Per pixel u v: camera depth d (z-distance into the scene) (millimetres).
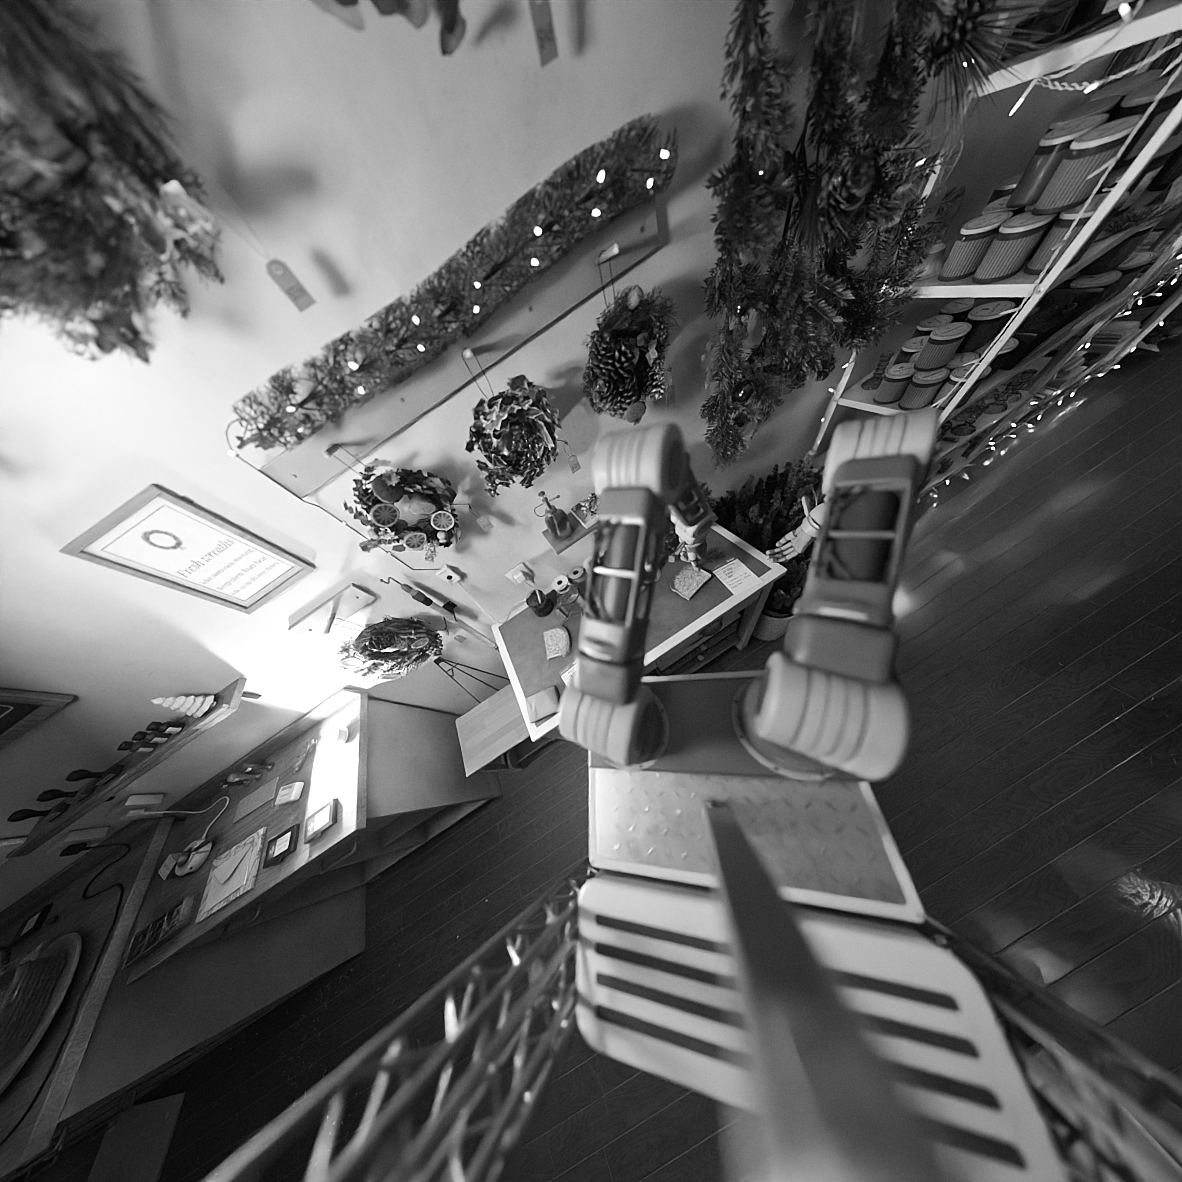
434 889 1429
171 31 313
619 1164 869
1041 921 820
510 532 958
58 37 259
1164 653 980
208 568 649
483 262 528
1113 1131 201
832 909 380
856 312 817
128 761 852
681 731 505
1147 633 1015
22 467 455
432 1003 252
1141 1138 602
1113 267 861
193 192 374
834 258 754
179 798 1102
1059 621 1109
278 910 1176
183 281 412
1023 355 905
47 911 1078
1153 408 1350
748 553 948
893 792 1044
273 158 382
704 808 413
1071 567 1175
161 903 967
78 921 999
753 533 1192
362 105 385
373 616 939
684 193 587
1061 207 622
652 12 434
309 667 962
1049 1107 296
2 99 282
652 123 506
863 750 279
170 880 1004
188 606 686
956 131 647
